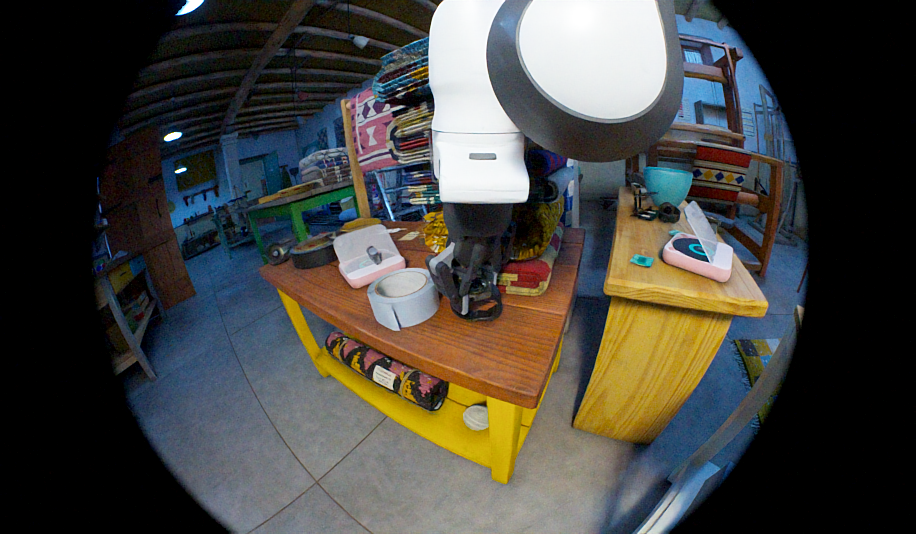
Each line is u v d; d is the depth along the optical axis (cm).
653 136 8.1
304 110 507.1
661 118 7.1
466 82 16.1
